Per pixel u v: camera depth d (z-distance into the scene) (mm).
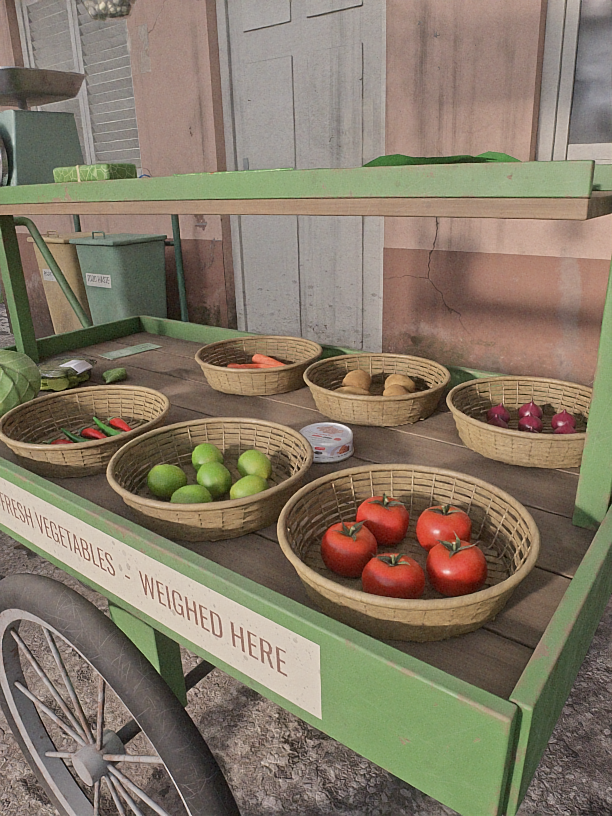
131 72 3010
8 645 887
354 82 2300
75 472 843
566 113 1897
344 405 986
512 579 510
